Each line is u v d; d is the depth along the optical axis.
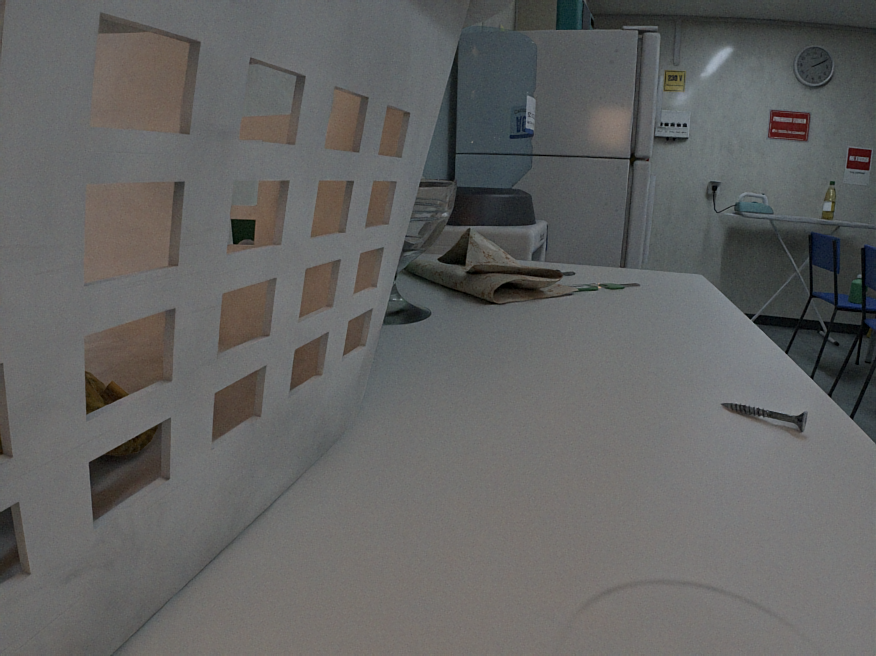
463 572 0.139
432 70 0.183
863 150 3.502
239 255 0.111
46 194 0.065
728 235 3.950
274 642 0.114
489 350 0.329
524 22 2.557
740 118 3.717
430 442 0.211
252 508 0.150
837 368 3.019
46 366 0.072
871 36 3.286
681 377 0.289
